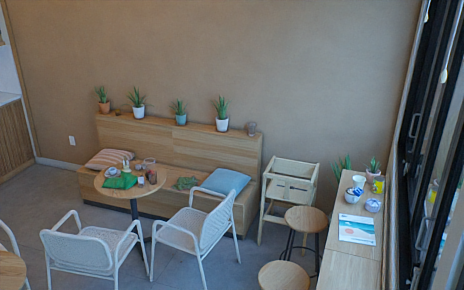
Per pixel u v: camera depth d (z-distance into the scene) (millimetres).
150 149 4411
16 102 4891
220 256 3790
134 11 3962
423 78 3027
